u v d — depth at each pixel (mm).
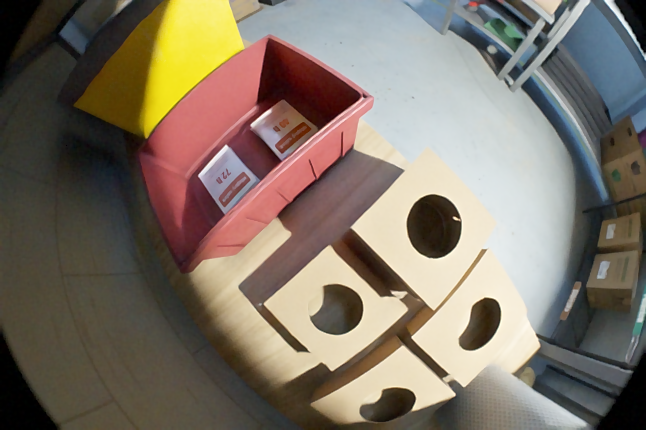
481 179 595
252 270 400
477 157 611
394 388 320
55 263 114
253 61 354
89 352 96
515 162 594
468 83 680
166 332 306
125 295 266
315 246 401
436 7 839
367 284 322
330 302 376
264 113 428
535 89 663
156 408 131
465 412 200
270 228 414
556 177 558
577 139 575
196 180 447
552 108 631
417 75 699
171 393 187
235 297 390
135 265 353
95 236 262
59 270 119
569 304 330
